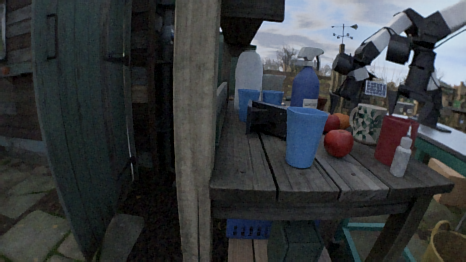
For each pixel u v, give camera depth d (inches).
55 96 25.18
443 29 10.77
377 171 12.79
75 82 30.58
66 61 27.10
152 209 52.63
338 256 37.77
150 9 49.19
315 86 22.86
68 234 38.00
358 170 13.01
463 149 12.85
